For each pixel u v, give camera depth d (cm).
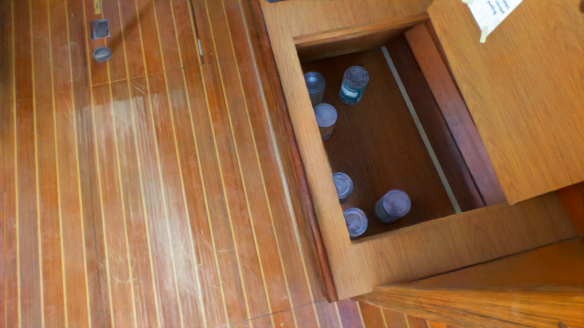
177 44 129.8
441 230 80.4
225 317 103.3
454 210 110.6
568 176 68.9
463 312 37.8
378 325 103.9
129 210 111.5
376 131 117.6
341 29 96.7
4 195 112.0
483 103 84.5
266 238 110.3
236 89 125.1
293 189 115.1
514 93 76.9
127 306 103.3
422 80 118.5
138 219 110.8
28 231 108.7
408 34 121.8
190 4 135.2
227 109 122.7
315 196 81.9
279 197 114.2
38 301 103.0
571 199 80.2
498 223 81.3
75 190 112.8
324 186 82.6
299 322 103.5
